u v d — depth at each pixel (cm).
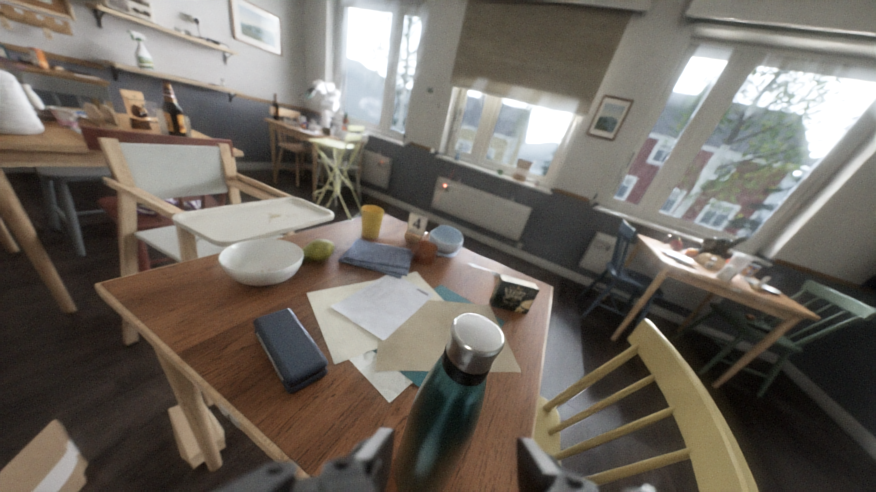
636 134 220.1
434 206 319.6
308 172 391.7
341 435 33.6
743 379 196.6
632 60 206.1
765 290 162.2
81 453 75.2
